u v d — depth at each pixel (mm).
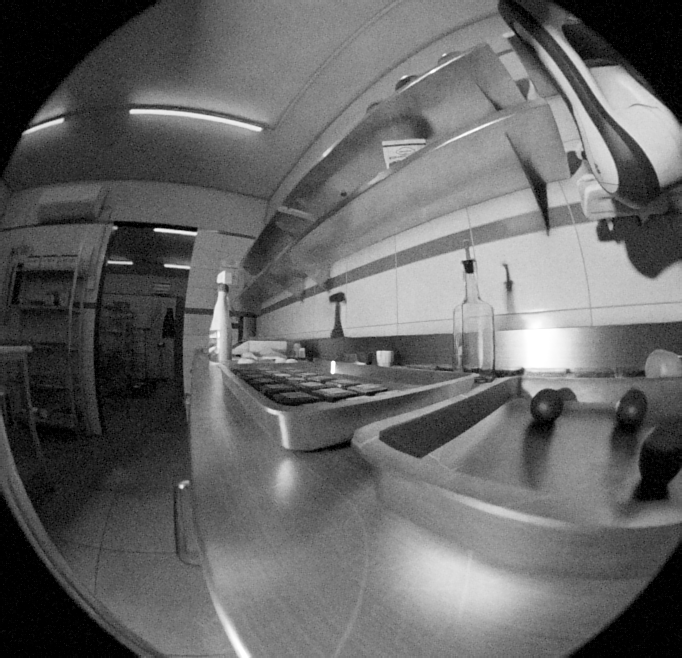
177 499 144
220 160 1557
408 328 765
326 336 1168
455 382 199
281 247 1691
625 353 249
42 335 757
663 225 130
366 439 76
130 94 412
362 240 877
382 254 873
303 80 880
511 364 475
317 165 819
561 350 377
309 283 1346
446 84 374
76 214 885
